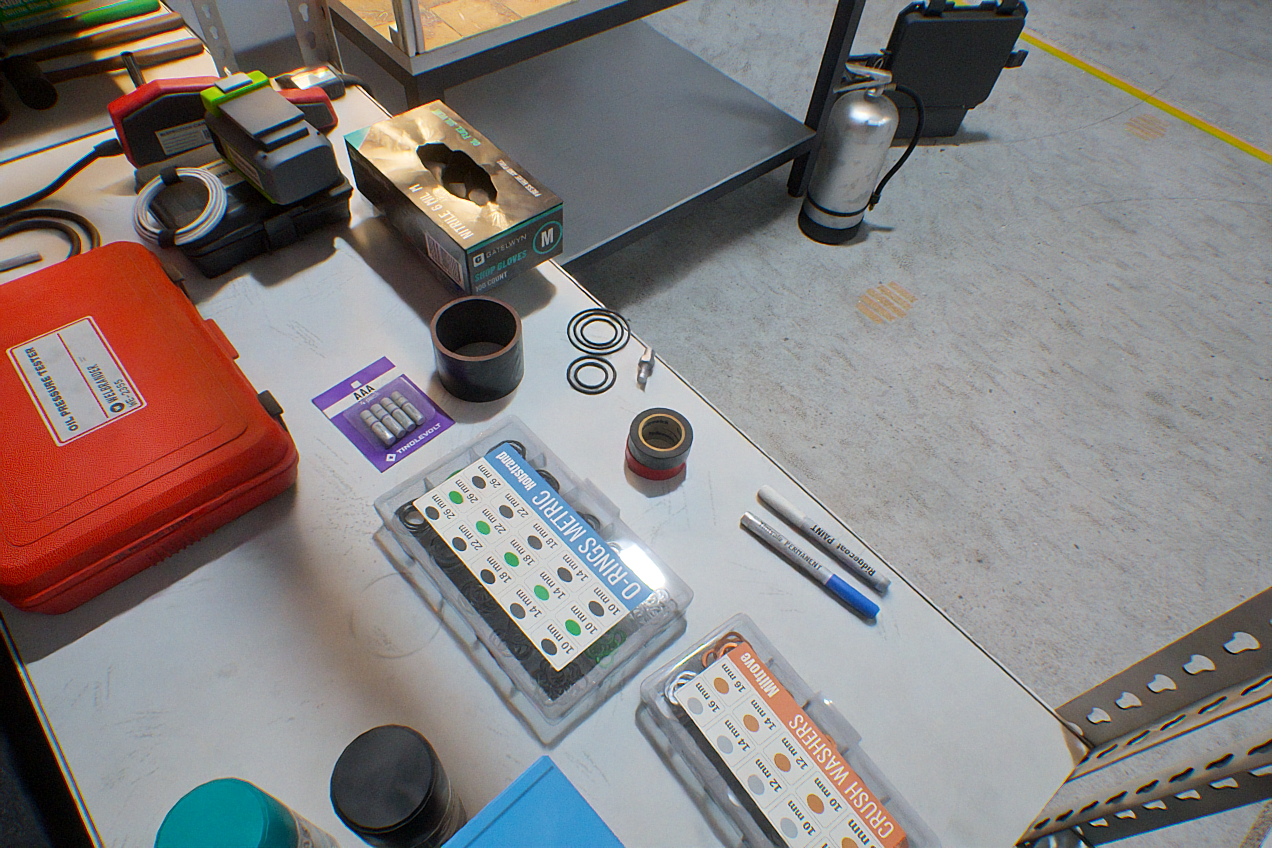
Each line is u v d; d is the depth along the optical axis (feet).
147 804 1.788
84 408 2.090
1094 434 6.460
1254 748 1.580
